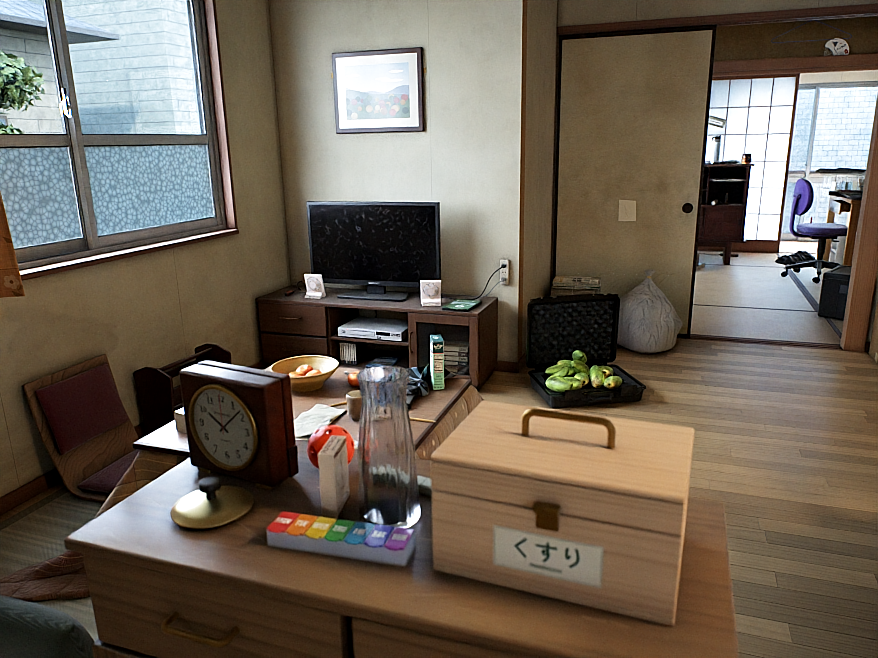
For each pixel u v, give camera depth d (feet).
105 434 8.547
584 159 13.555
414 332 10.969
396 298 11.432
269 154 12.051
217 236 10.709
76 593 6.138
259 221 11.916
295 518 2.841
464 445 2.550
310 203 11.647
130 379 9.328
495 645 2.258
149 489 3.272
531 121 11.519
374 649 2.470
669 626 2.285
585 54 13.036
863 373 11.566
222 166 11.011
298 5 11.520
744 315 15.468
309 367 7.921
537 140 12.098
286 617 2.577
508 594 2.463
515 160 10.982
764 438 9.161
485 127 11.004
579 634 2.257
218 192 11.069
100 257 8.602
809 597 5.991
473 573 2.546
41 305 7.925
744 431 9.391
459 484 2.462
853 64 21.334
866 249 12.239
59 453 7.923
